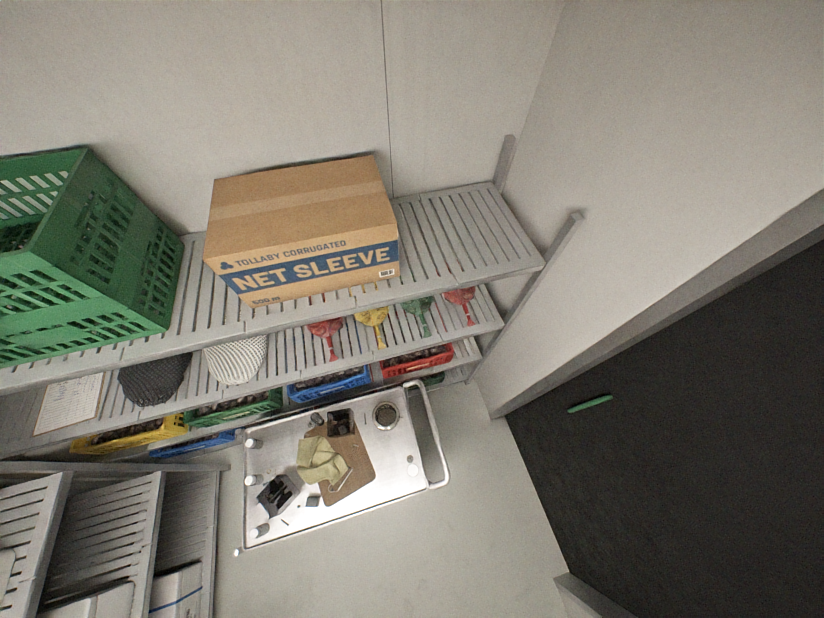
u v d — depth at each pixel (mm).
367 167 786
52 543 893
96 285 575
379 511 1799
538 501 1839
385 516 1786
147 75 622
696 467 769
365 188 738
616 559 1196
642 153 624
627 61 607
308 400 1542
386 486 1151
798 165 410
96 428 1043
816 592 572
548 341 1148
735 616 749
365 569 1652
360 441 1233
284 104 742
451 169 1060
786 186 427
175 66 623
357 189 736
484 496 1849
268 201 706
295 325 806
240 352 1108
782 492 595
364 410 1304
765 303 557
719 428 691
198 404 1096
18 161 607
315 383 1504
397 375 1624
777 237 447
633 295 728
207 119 722
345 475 1166
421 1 646
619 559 1176
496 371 1771
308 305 806
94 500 1298
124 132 695
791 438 562
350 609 1562
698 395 723
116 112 659
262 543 1047
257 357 1128
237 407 1436
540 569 1663
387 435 1251
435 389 2089
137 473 1732
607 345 846
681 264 599
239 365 1101
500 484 1886
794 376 538
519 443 1937
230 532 1729
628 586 1157
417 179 1056
